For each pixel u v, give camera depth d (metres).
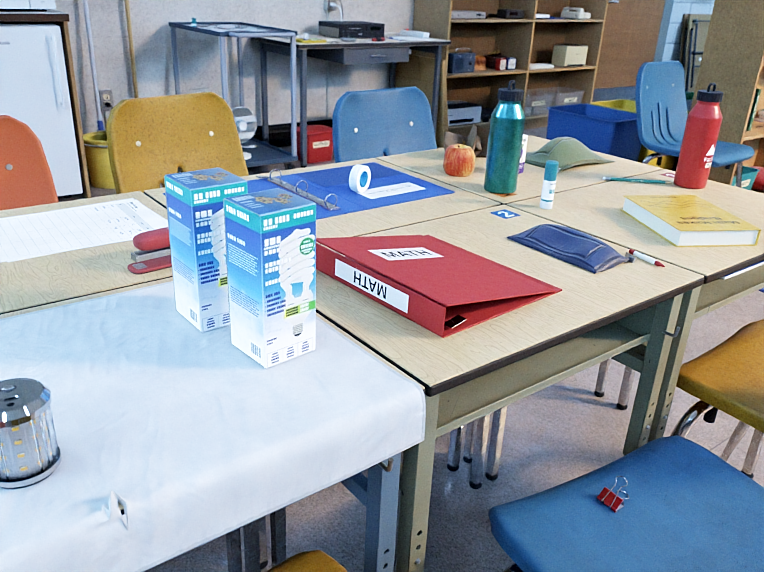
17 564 0.541
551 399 2.054
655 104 3.378
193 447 0.668
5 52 3.129
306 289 0.804
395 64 5.115
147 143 1.862
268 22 4.482
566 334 0.928
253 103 4.618
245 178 1.537
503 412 1.631
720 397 1.255
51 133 3.364
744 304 2.737
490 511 0.969
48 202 1.620
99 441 0.670
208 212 0.822
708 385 1.280
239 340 0.830
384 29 4.613
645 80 3.281
